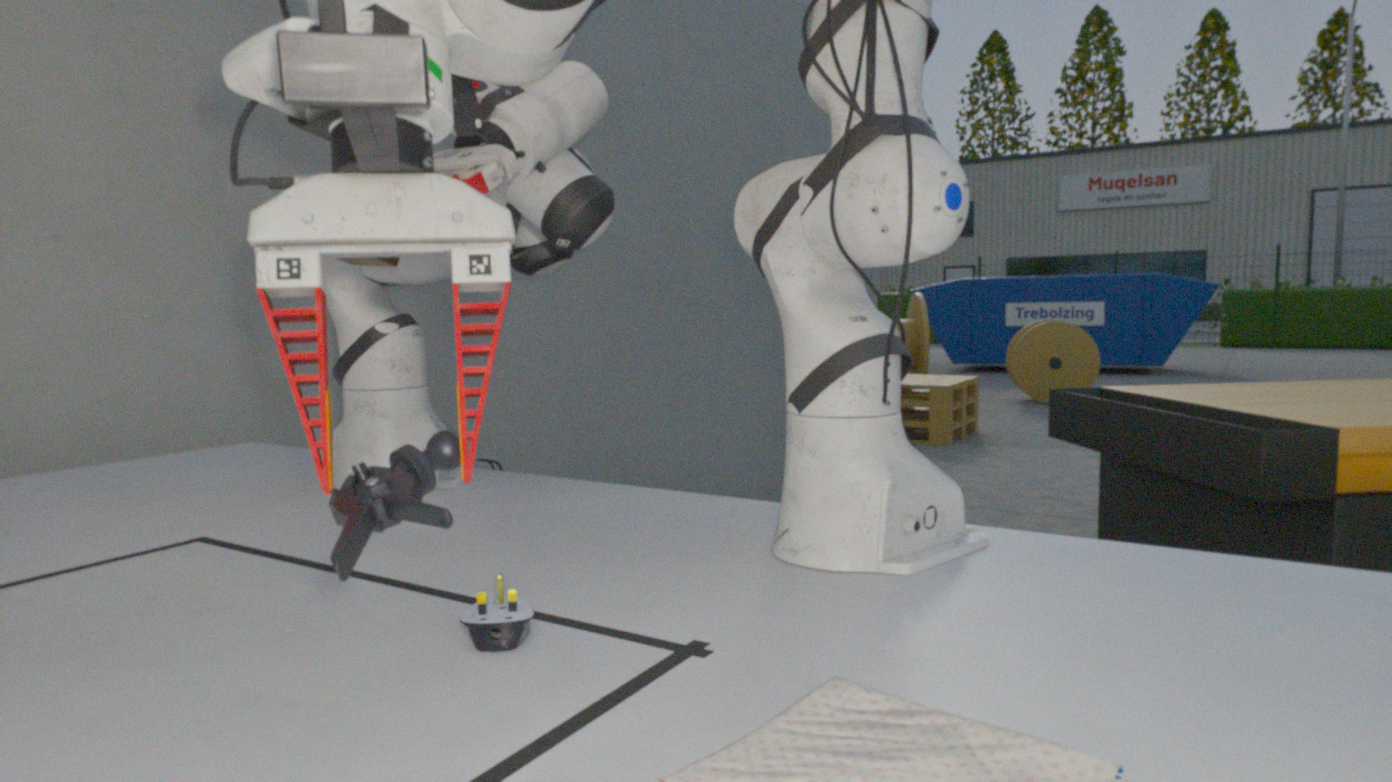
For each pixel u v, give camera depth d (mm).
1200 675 593
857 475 829
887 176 757
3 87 1474
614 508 1100
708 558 880
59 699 587
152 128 1672
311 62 421
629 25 2890
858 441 830
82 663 646
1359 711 539
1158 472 1605
